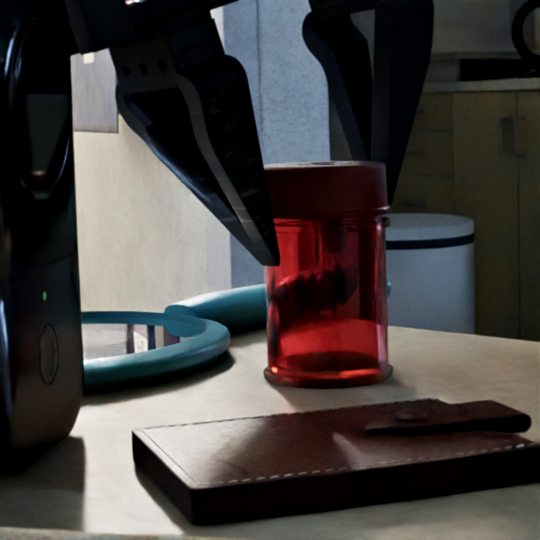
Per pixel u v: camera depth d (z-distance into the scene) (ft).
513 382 1.522
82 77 9.002
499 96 12.148
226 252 6.867
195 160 1.499
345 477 1.062
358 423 1.221
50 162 1.240
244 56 6.725
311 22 1.629
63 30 1.299
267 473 1.064
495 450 1.108
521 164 11.854
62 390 1.292
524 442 1.130
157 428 1.225
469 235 9.335
